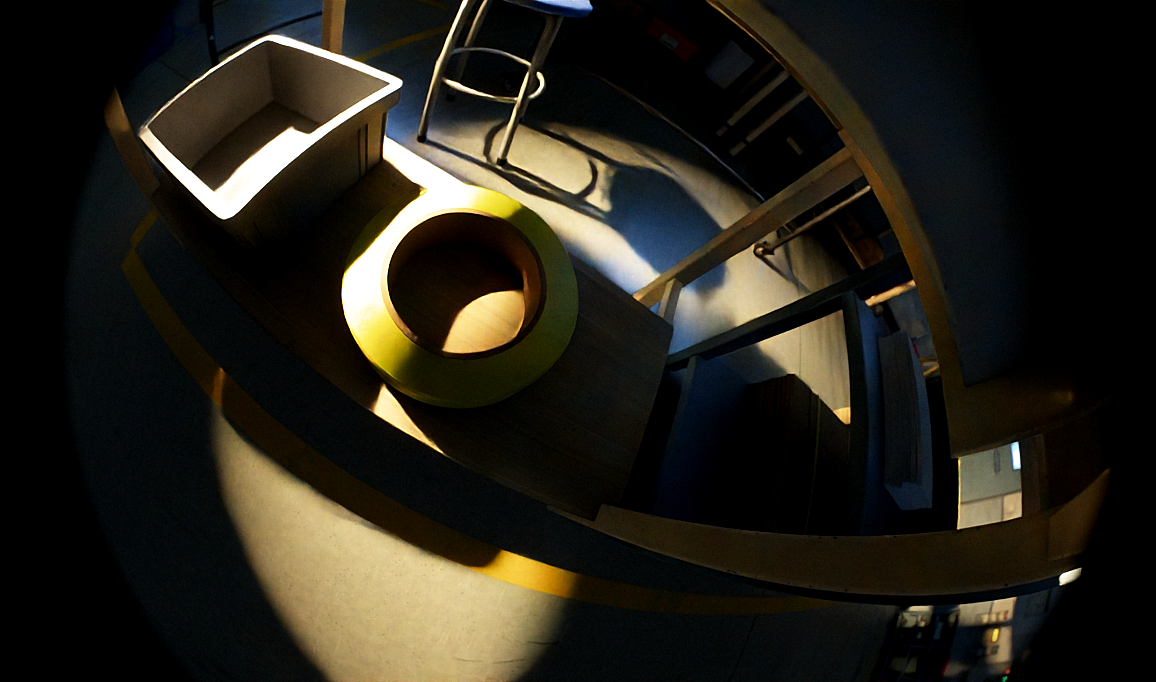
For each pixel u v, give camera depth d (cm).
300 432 39.5
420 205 35.8
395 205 34.1
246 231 20.6
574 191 87.1
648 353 54.8
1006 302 5.8
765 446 63.0
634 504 66.0
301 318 30.2
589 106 107.9
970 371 9.1
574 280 43.6
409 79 71.7
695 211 115.1
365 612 33.6
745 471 64.3
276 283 29.1
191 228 21.2
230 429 31.6
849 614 99.9
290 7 49.8
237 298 25.4
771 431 63.5
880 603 15.7
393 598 37.4
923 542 9.6
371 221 32.0
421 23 82.8
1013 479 117.0
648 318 57.3
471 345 40.9
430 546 44.6
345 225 36.0
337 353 31.8
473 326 41.8
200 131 18.3
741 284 114.3
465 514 49.7
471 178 72.0
